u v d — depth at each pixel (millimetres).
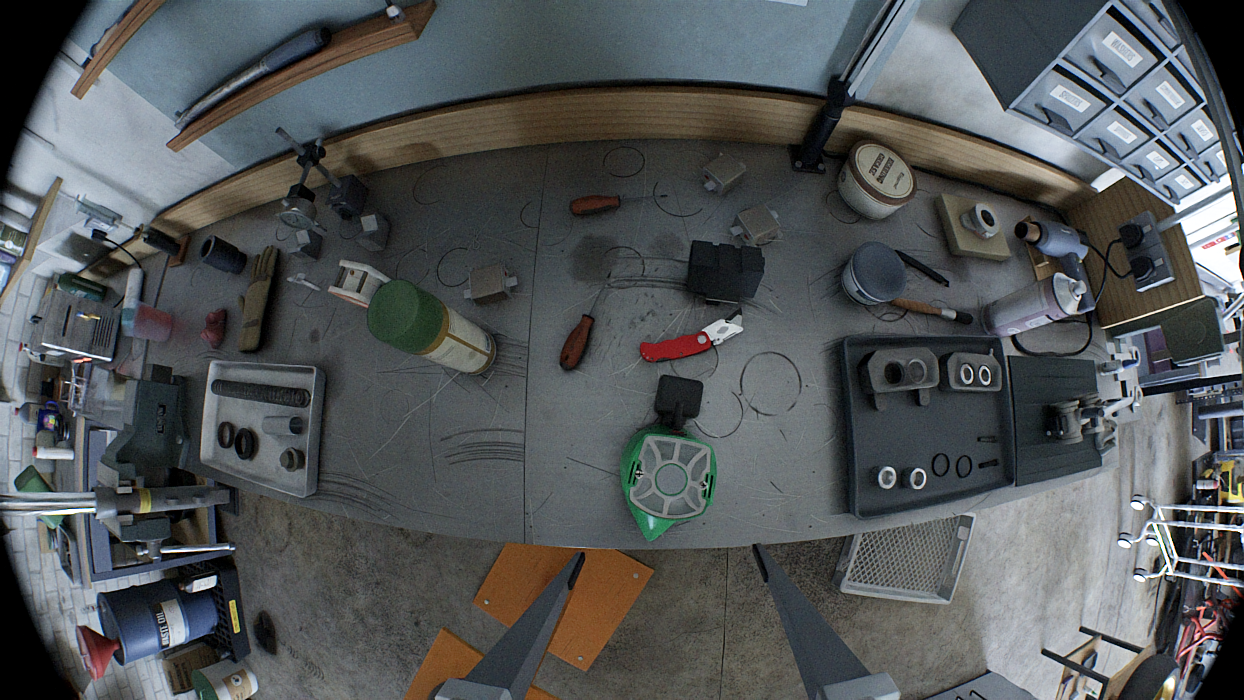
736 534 442
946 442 447
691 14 328
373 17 280
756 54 376
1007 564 1161
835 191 531
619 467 464
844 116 462
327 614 1221
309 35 249
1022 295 392
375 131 474
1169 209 259
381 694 1144
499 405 483
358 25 281
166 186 442
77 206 315
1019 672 1016
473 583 1258
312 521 1308
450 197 549
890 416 459
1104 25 132
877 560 1222
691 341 478
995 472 432
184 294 556
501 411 481
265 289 509
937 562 1193
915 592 1173
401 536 1297
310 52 266
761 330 491
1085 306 432
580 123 519
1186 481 1064
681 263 512
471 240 531
